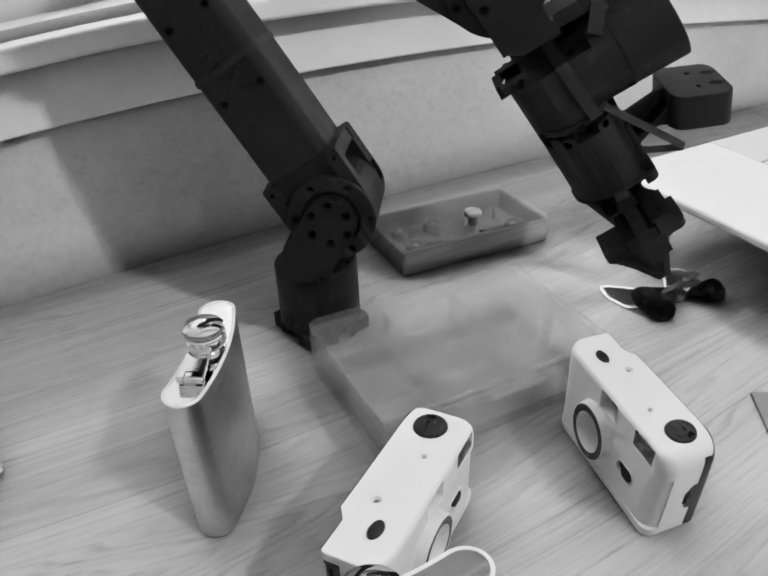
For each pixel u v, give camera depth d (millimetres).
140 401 475
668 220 433
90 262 627
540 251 635
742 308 535
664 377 468
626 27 379
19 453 430
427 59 709
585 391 395
